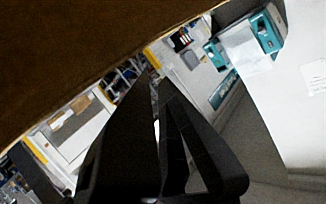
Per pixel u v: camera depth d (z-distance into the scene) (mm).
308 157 1178
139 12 96
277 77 1000
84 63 76
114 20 87
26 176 295
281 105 1099
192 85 3191
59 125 1529
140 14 96
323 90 830
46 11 68
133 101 69
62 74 70
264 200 1643
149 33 98
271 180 1693
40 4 66
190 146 79
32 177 298
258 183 1880
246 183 67
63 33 72
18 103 58
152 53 2824
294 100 1006
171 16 111
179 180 97
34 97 62
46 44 67
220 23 1032
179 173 95
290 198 1453
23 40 61
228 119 3606
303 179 1299
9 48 58
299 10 689
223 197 62
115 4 88
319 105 898
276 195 1592
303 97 949
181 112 89
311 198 1292
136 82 82
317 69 793
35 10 65
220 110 3507
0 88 54
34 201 5685
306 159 1203
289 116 1102
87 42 77
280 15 768
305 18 692
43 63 65
